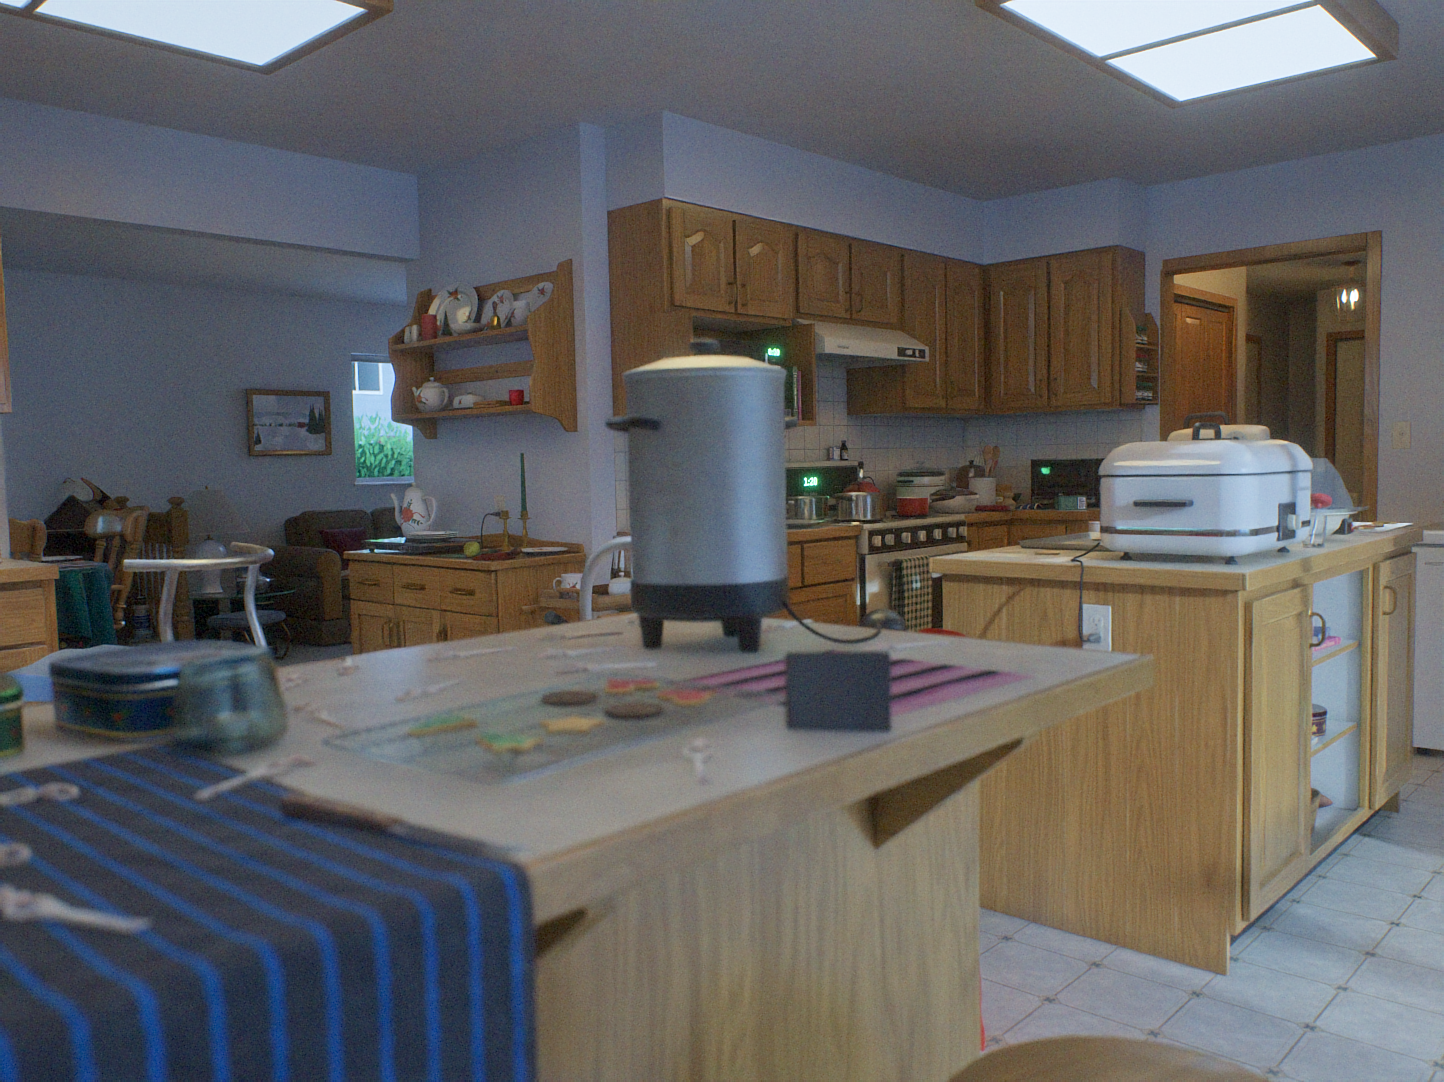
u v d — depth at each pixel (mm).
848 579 4566
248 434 8139
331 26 3056
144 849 818
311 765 1043
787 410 4639
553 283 4306
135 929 672
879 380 5383
